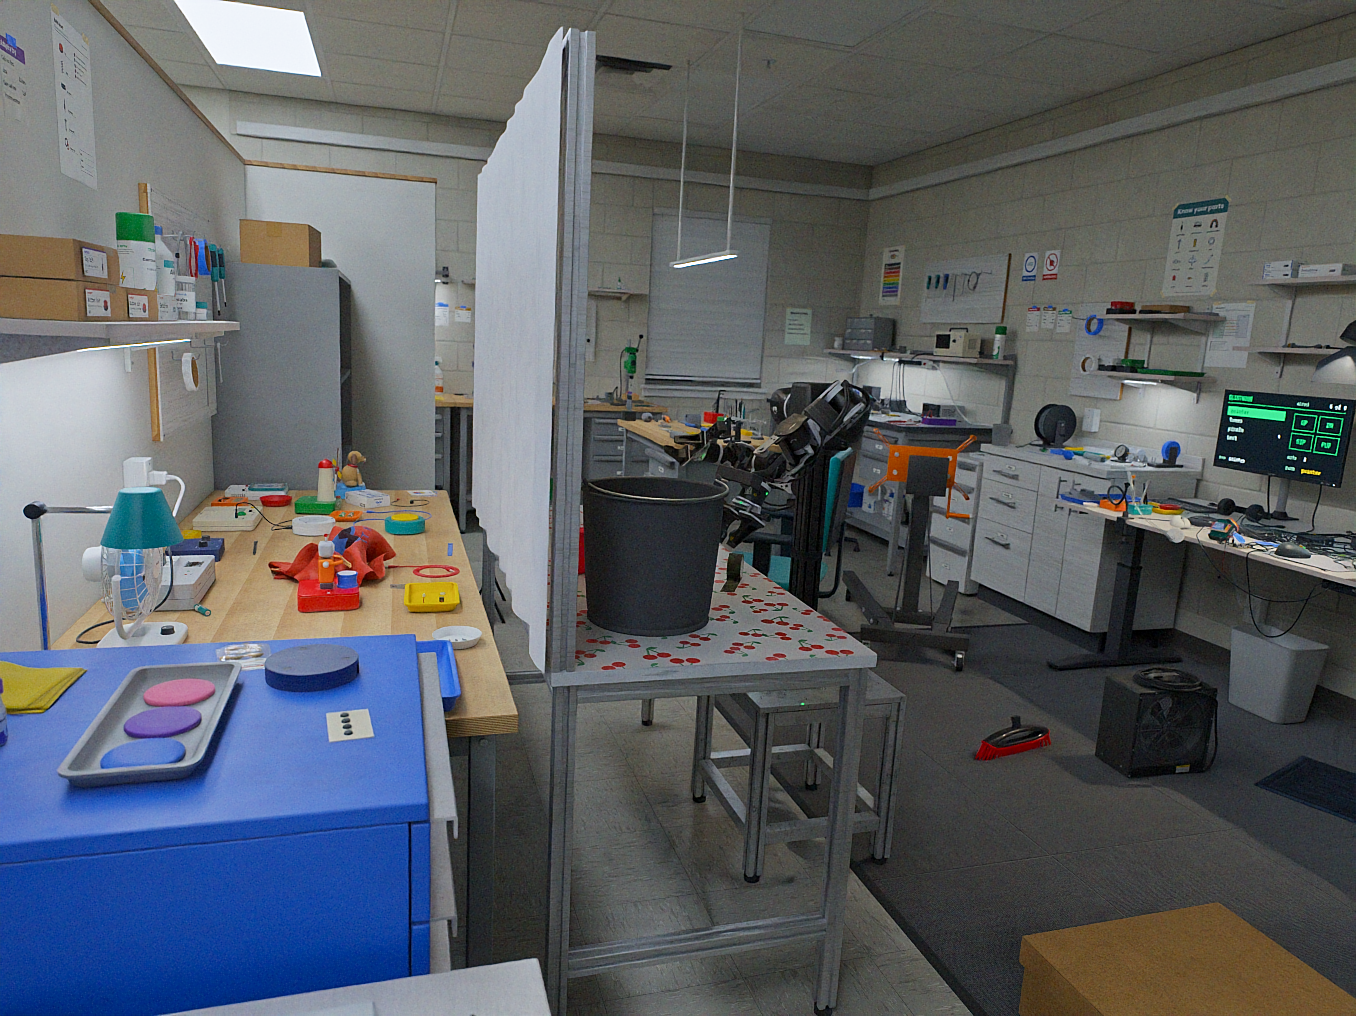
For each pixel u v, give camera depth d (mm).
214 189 3042
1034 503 4477
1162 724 2956
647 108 5555
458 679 1512
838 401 1941
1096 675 3897
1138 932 1881
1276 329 3795
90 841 771
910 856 2435
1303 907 2298
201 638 1638
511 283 1972
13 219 1422
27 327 1123
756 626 1820
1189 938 1870
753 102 5298
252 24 4348
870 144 6195
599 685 1556
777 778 2826
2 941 766
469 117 6016
